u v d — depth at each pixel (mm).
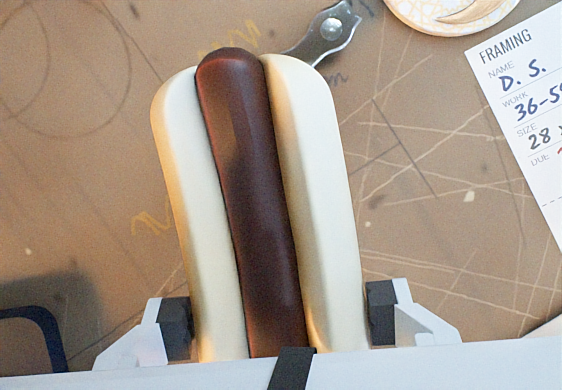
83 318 359
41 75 337
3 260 356
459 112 327
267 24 326
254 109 211
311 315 228
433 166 332
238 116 210
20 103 341
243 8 325
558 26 316
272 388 177
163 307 236
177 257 350
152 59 332
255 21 326
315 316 227
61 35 333
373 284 235
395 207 337
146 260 351
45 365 345
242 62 206
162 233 348
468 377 179
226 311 233
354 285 228
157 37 330
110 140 341
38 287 358
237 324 234
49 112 340
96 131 341
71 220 350
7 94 340
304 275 229
